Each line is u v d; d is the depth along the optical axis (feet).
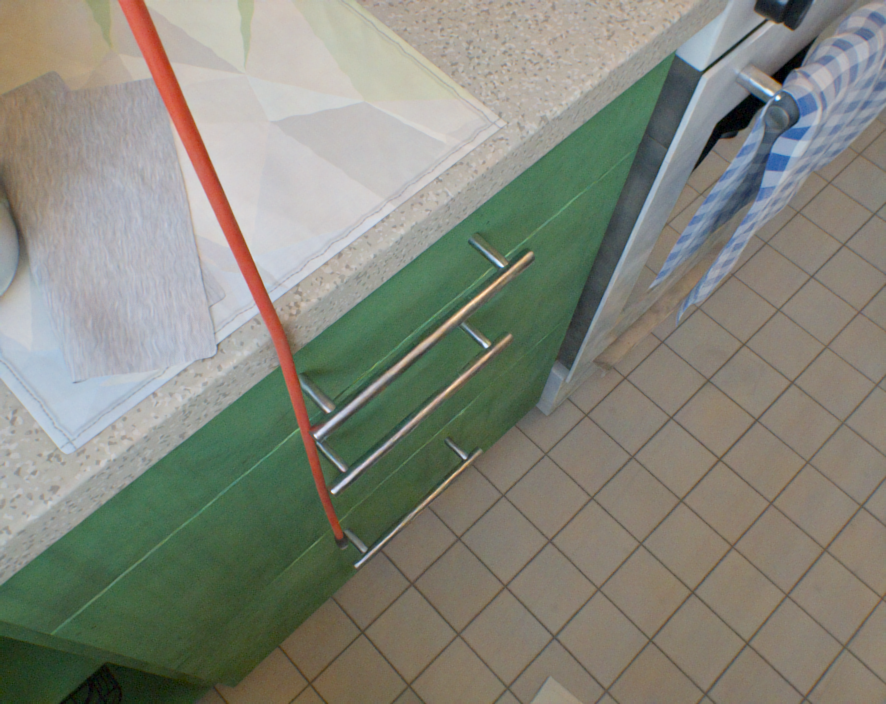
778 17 1.949
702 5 1.692
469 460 3.050
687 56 2.041
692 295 2.740
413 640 3.924
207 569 2.121
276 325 1.266
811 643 3.969
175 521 1.746
